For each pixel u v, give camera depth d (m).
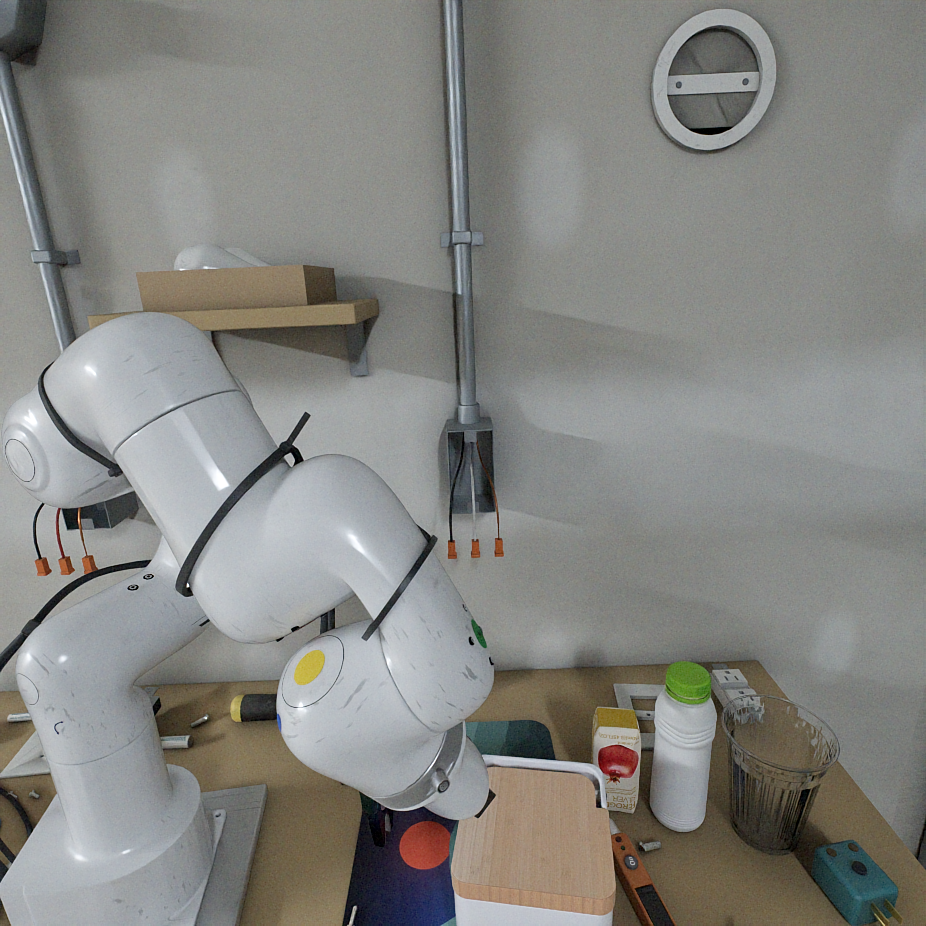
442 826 0.599
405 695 0.305
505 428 0.730
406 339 0.696
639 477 0.751
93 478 0.355
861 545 0.783
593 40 0.605
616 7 0.597
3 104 0.593
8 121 0.598
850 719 0.870
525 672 0.830
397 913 0.518
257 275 0.524
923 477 0.754
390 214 0.654
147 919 0.490
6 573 0.786
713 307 0.688
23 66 0.608
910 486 0.758
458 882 0.427
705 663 0.832
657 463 0.746
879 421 0.731
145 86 0.615
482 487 0.752
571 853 0.443
